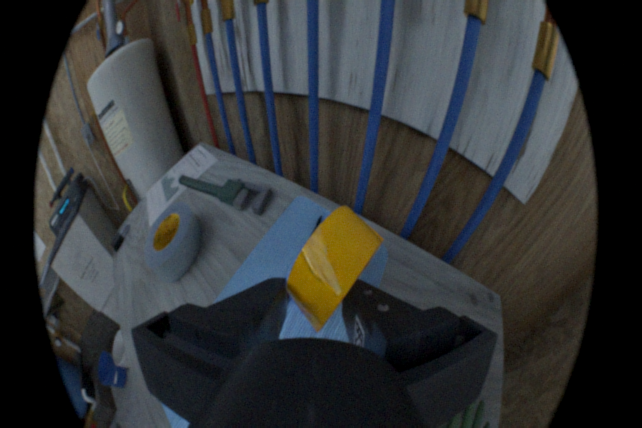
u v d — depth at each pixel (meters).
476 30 0.077
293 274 0.109
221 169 0.417
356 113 0.306
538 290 0.151
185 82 0.558
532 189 0.117
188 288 0.222
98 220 0.386
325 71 0.270
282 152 0.487
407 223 0.298
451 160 0.237
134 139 0.452
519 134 0.092
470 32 0.084
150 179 0.606
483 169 0.187
